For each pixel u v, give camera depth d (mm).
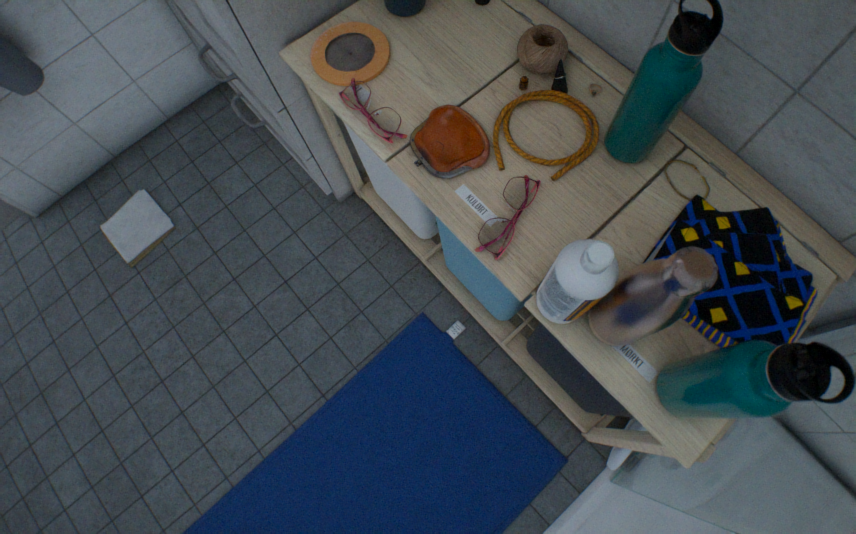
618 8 742
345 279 1325
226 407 1194
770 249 673
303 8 823
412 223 1218
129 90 1352
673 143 754
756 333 616
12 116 1138
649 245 689
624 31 764
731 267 658
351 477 1130
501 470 1136
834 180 633
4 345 1242
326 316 1286
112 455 1141
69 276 1325
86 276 1327
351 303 1299
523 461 1144
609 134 717
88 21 1128
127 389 1207
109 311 1287
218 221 1391
